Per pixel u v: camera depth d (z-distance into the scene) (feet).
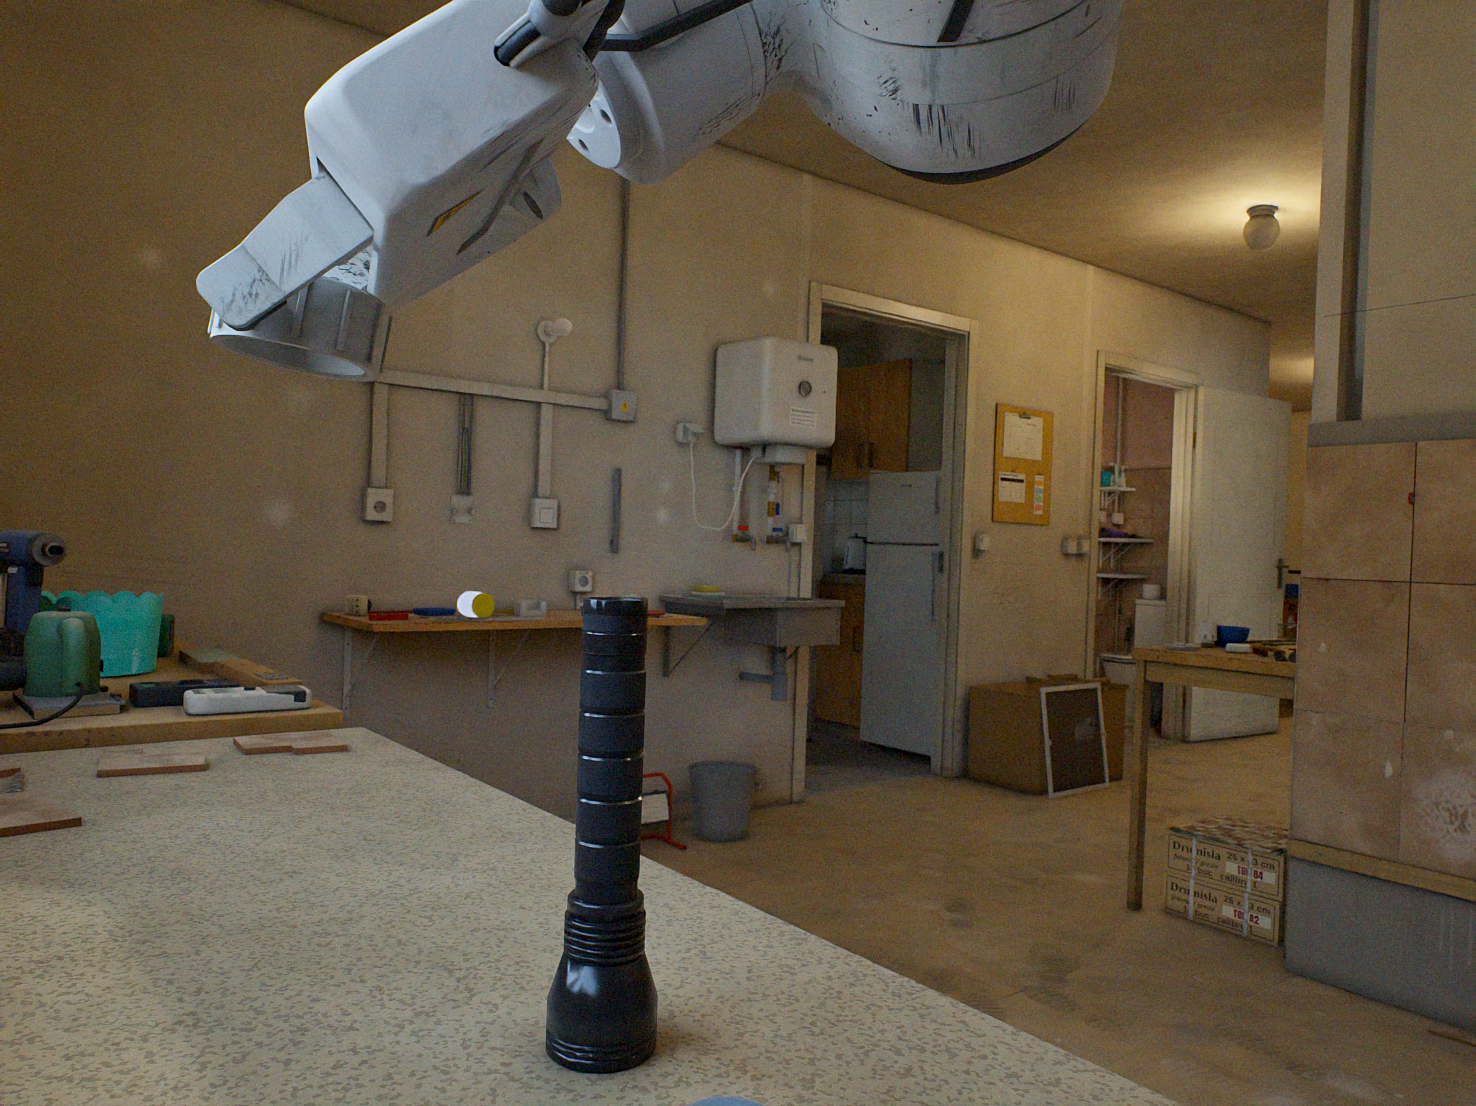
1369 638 8.460
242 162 9.855
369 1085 1.632
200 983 1.977
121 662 5.473
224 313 0.991
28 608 5.073
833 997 2.011
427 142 0.858
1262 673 9.390
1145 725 10.370
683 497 13.014
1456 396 8.107
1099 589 23.621
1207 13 9.634
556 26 0.854
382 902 2.446
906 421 19.091
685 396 12.985
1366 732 8.464
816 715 19.490
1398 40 8.472
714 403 13.257
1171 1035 7.669
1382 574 8.394
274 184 10.031
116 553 9.330
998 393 16.615
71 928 2.224
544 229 11.758
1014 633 17.045
